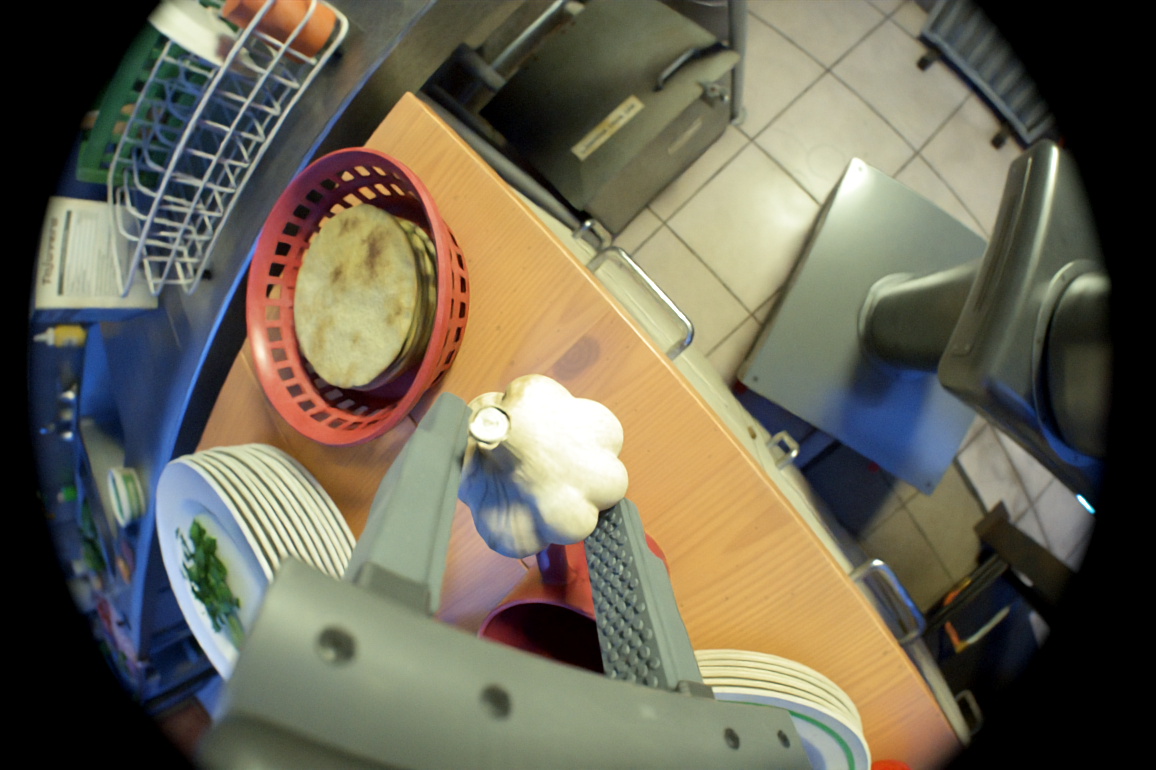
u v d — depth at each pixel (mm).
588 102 812
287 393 280
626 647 100
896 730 197
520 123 862
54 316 334
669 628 100
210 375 426
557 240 272
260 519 255
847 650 213
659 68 760
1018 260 230
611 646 105
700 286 1086
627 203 993
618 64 786
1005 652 705
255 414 370
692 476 242
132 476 518
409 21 286
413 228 283
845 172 717
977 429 858
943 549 894
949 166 837
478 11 313
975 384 252
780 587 227
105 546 742
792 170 987
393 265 249
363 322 260
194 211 313
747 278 1046
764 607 230
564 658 224
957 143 819
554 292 262
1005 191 268
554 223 508
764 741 65
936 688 369
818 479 1012
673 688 85
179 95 438
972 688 737
